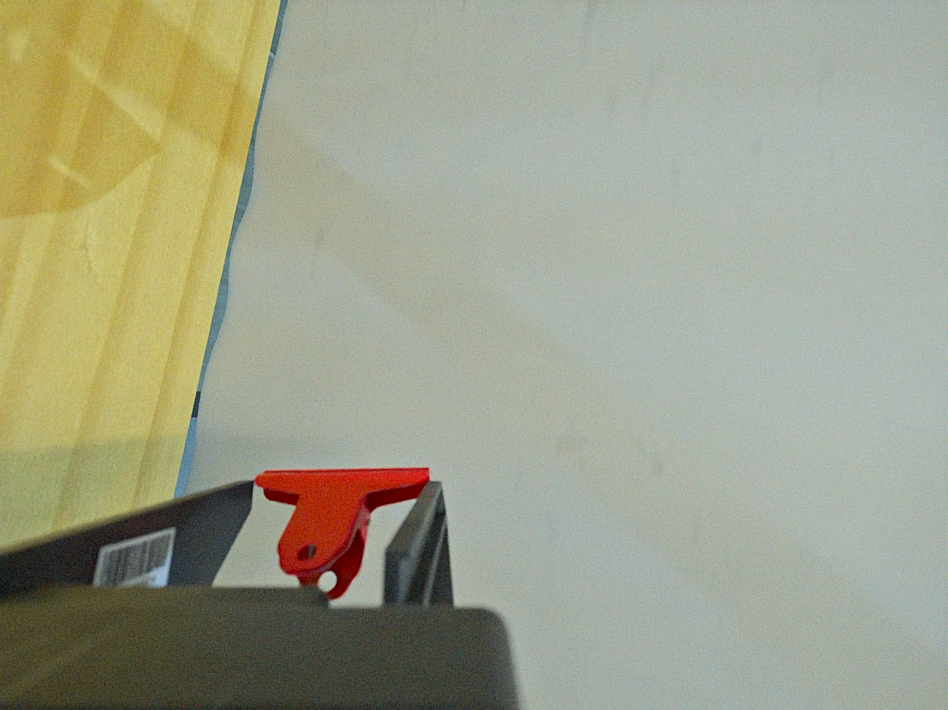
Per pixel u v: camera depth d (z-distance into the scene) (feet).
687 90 0.784
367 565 0.847
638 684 0.677
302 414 0.939
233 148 1.051
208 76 0.969
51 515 0.773
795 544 0.636
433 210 0.933
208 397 1.029
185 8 0.904
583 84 0.852
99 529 0.263
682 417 0.721
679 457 0.706
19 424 0.717
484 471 0.795
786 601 0.635
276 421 0.958
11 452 0.711
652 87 0.806
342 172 1.024
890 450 0.630
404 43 1.012
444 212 0.923
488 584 0.773
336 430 0.906
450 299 0.877
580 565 0.732
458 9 0.982
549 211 0.850
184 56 0.913
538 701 0.712
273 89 1.115
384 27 1.043
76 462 0.802
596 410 0.763
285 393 0.962
